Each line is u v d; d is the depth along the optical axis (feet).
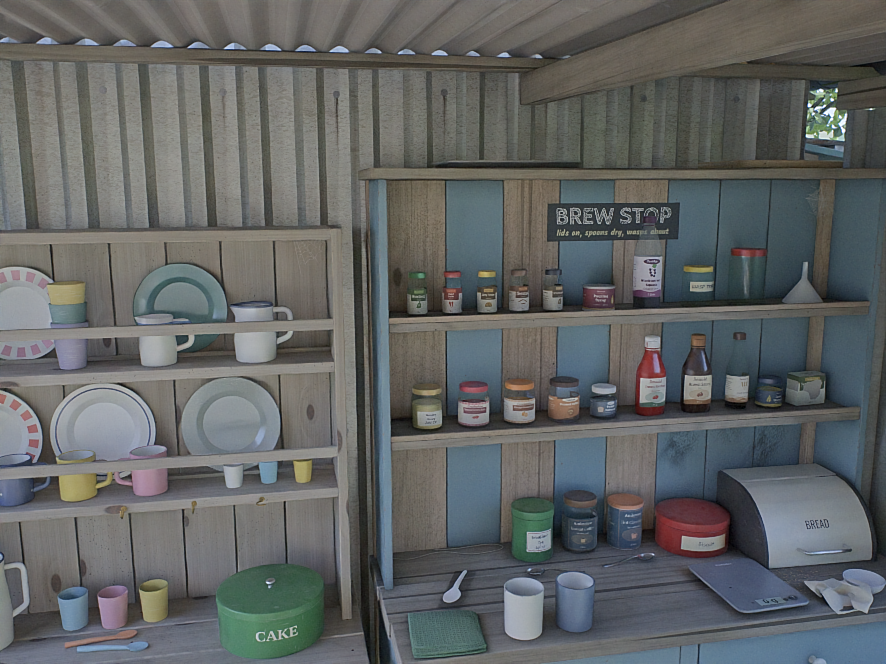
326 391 6.228
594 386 6.318
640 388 6.351
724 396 6.892
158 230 5.333
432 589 5.920
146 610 5.915
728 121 6.719
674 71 3.922
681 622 5.452
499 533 6.694
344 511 5.814
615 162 6.503
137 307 5.771
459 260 6.229
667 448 6.869
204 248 5.867
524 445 6.603
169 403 6.008
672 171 5.709
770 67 6.383
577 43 5.491
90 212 5.805
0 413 5.764
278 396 6.161
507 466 6.605
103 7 4.165
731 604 5.583
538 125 6.407
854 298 6.493
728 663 5.553
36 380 5.250
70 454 5.674
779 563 6.194
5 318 5.649
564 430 5.991
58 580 6.069
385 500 5.792
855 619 5.622
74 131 5.673
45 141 5.722
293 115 6.024
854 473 6.573
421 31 4.865
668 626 5.403
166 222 5.976
